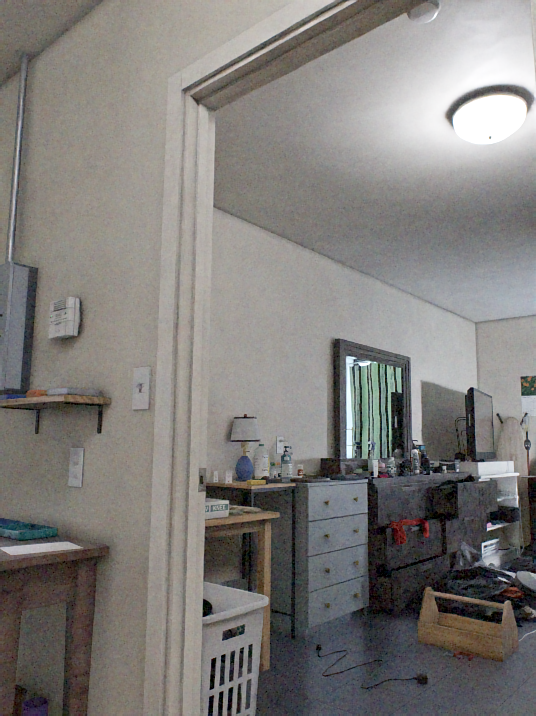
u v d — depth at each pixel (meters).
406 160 3.020
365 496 3.795
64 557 1.446
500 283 5.245
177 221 1.541
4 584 1.353
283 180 3.262
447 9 1.978
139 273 1.643
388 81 2.370
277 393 3.961
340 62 2.256
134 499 1.540
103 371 1.702
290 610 3.316
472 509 4.517
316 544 3.348
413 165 3.072
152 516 1.463
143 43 1.766
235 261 3.747
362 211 3.678
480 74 2.320
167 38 1.687
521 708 2.412
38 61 2.226
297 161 3.043
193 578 1.442
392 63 2.259
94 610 1.597
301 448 4.114
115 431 1.630
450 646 3.105
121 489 1.581
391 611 3.821
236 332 3.698
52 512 1.792
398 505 4.036
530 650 3.109
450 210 3.648
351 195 3.446
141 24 1.786
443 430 5.957
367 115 2.614
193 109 1.596
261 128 2.731
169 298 1.520
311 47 1.377
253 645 1.816
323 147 2.898
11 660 1.352
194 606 1.437
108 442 1.645
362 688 2.595
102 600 1.579
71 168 1.964
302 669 2.809
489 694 2.546
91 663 1.578
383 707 2.407
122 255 1.708
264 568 2.845
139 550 1.502
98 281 1.775
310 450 4.193
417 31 2.084
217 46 1.534
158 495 1.457
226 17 1.524
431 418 5.765
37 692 1.731
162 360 1.509
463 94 2.452
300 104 2.536
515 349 6.550
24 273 1.996
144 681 1.411
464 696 2.523
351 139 2.820
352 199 3.502
